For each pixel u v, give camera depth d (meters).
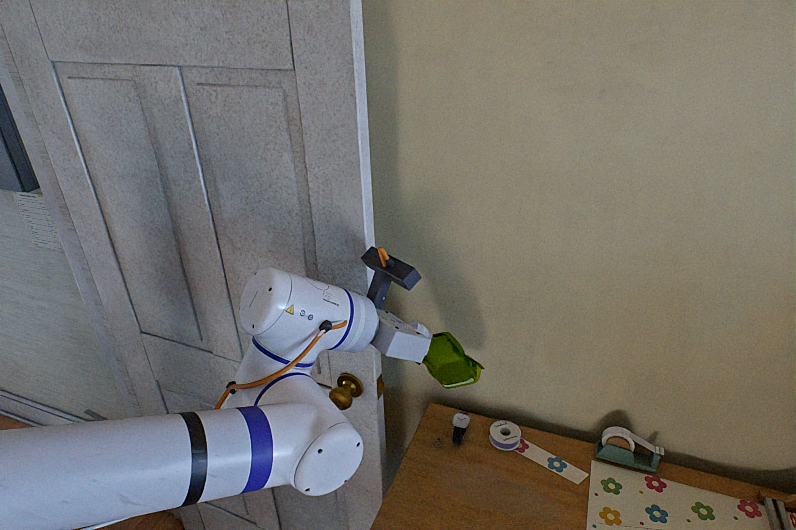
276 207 0.951
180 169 1.002
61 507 0.453
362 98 0.797
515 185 0.979
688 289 0.948
